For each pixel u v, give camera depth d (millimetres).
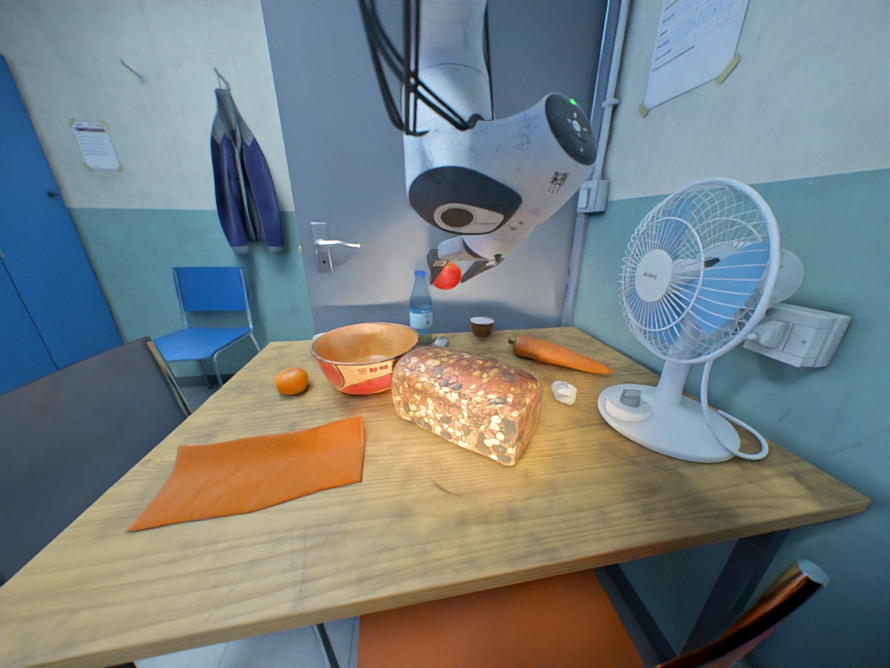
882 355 380
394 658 426
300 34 710
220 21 1422
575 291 1041
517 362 748
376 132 810
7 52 1338
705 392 434
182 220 1669
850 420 410
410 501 369
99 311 1680
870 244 385
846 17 396
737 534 348
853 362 405
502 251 381
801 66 442
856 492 388
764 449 451
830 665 442
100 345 1676
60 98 1418
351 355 701
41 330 1408
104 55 1394
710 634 532
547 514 354
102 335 1690
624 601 873
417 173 254
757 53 494
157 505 355
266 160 1641
